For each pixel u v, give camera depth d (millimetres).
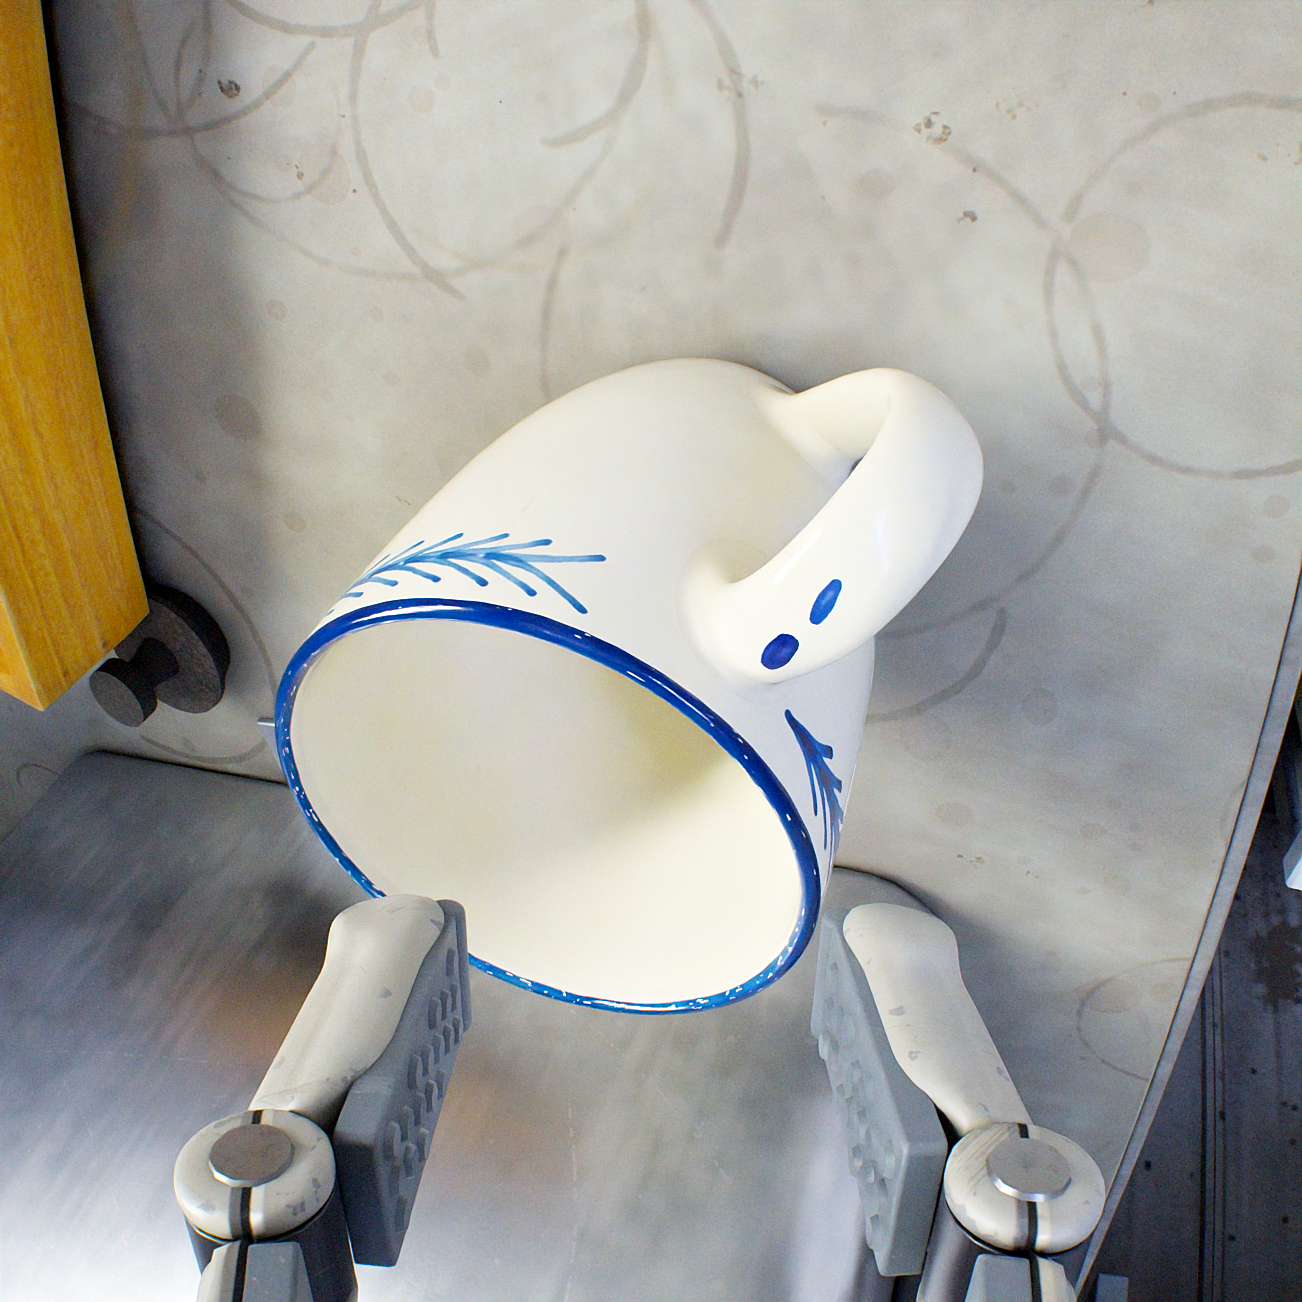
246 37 199
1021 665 240
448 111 198
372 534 280
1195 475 197
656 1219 228
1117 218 172
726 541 149
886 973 96
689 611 136
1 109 195
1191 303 177
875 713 264
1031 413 201
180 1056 282
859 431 163
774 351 211
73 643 284
